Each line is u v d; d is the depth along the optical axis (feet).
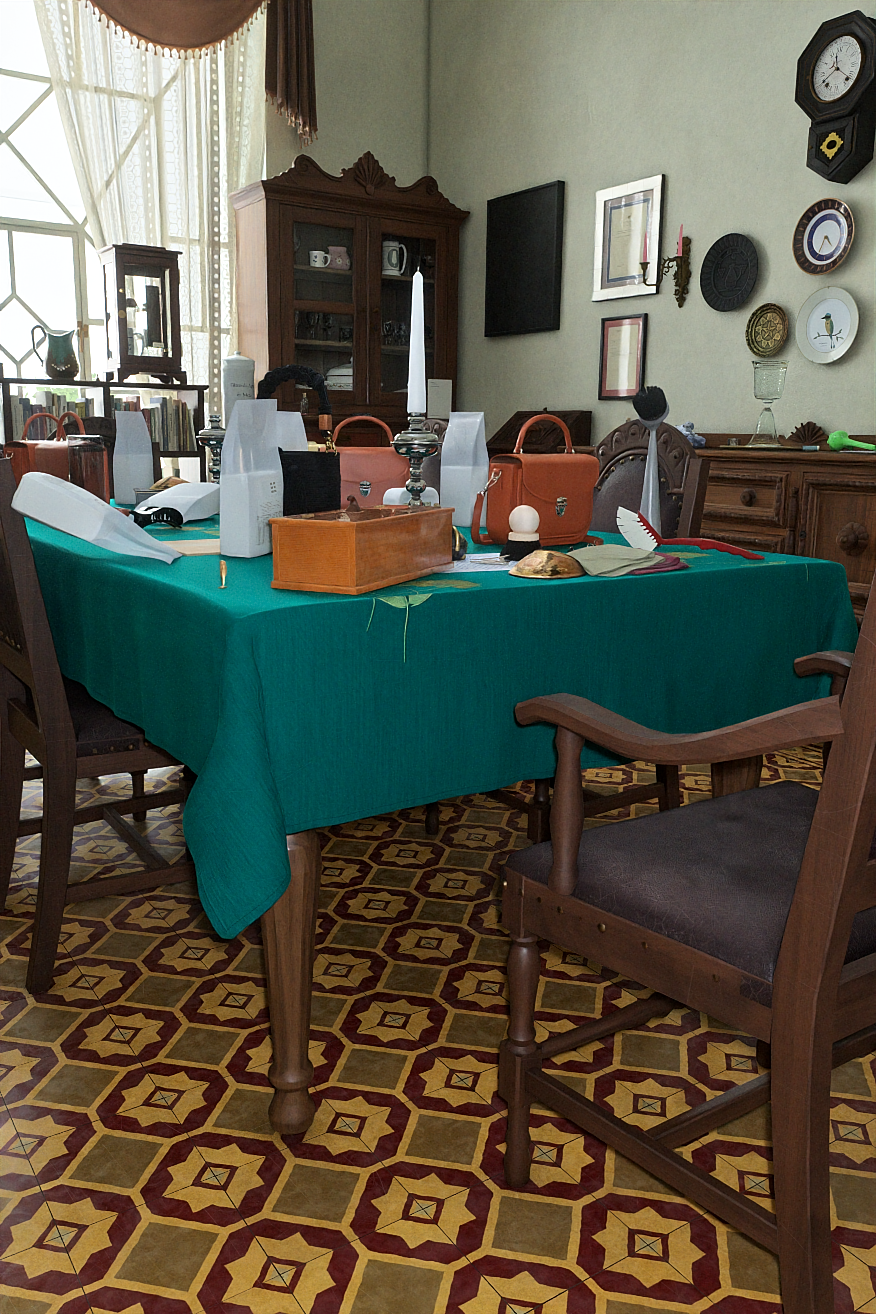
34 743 6.196
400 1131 4.835
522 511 5.639
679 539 5.949
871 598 2.938
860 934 3.630
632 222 14.160
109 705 5.276
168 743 4.556
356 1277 3.997
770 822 4.439
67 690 6.539
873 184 11.246
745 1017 3.464
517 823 8.676
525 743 4.710
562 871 3.980
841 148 11.179
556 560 5.064
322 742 4.113
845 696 3.040
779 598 5.471
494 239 16.517
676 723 5.236
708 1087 5.194
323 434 6.828
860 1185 4.529
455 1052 5.457
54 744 5.782
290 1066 4.696
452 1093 5.119
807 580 5.593
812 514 10.377
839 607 5.719
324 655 4.045
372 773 4.268
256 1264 4.054
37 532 6.792
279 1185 4.477
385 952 6.494
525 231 15.880
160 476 12.477
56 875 5.918
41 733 5.803
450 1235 4.212
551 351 15.826
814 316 11.950
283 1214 4.312
